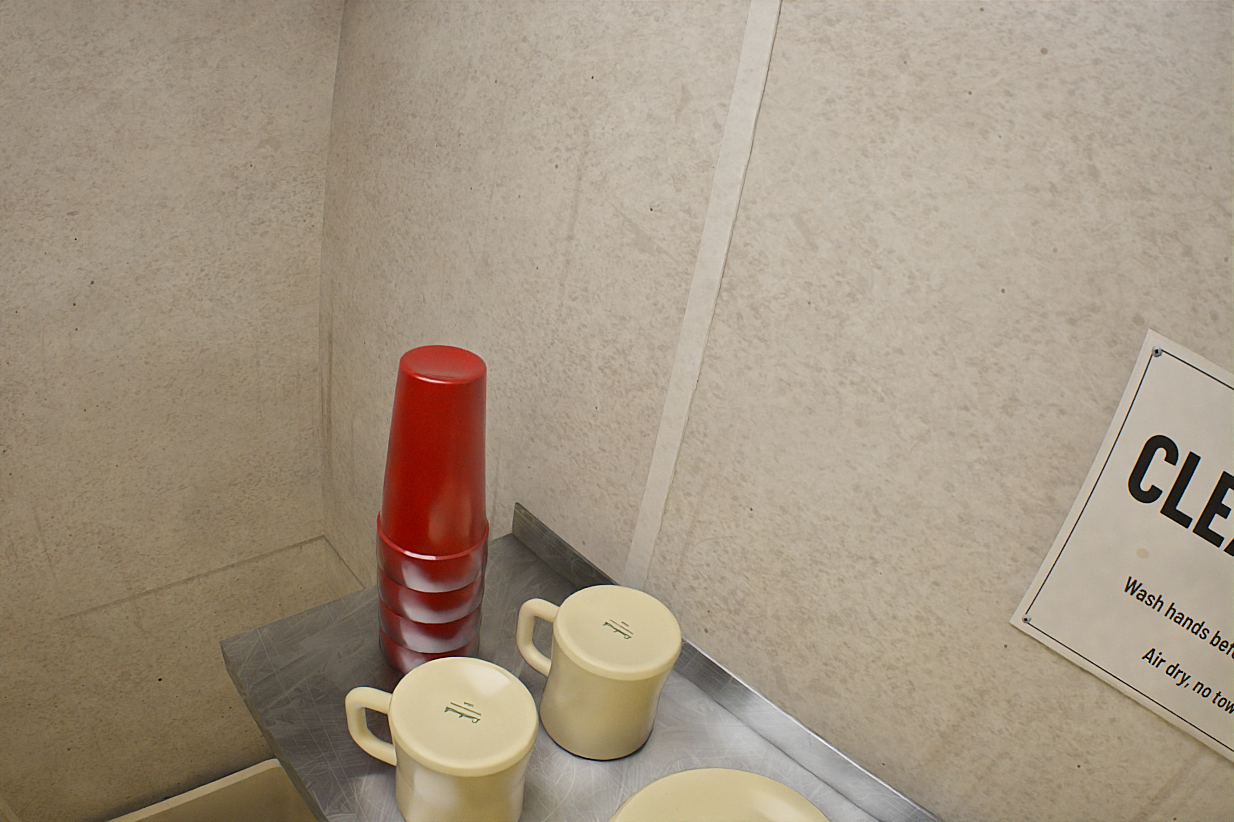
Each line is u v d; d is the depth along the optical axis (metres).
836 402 0.420
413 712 0.371
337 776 0.411
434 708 0.377
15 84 0.506
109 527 0.803
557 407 0.604
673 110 0.457
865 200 0.379
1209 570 0.267
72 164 0.598
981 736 0.381
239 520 0.962
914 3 0.325
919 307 0.370
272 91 0.738
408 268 0.733
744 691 0.514
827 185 0.393
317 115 0.796
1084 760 0.330
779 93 0.400
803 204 0.407
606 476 0.579
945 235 0.350
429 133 0.661
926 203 0.353
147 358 0.765
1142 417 0.286
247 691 0.452
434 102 0.646
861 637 0.437
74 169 0.603
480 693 0.394
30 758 0.786
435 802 0.363
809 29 0.374
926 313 0.368
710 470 0.501
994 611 0.367
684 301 0.487
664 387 0.516
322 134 0.813
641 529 0.559
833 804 0.455
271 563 1.036
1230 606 0.258
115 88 0.597
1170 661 0.285
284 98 0.754
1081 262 0.299
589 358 0.565
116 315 0.713
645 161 0.484
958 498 0.374
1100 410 0.306
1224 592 0.260
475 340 0.669
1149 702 0.295
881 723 0.435
